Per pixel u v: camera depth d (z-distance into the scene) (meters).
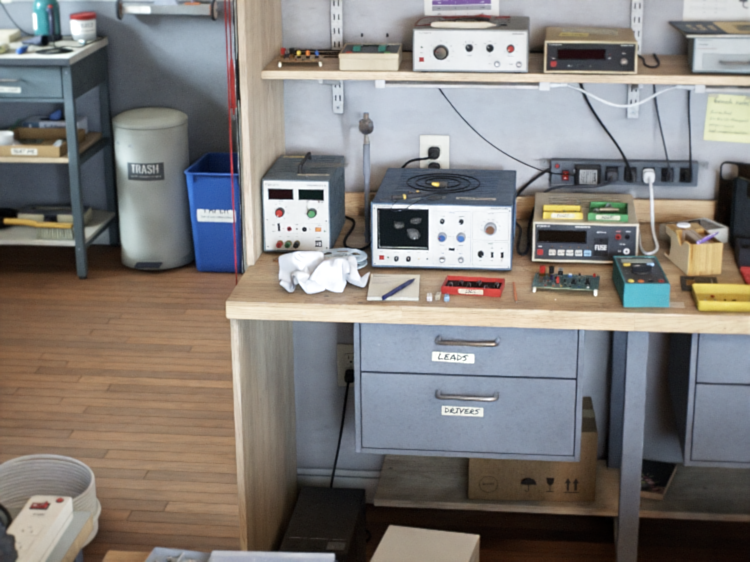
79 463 3.744
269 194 3.240
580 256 3.179
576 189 3.519
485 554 3.566
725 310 2.886
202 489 3.918
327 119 3.537
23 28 5.851
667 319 2.883
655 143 3.461
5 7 5.833
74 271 5.739
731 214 3.276
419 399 3.036
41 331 5.094
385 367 3.023
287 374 3.631
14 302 5.391
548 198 3.351
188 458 4.103
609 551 3.573
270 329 3.389
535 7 3.395
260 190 3.254
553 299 2.971
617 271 3.016
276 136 3.426
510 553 3.570
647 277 2.949
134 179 5.634
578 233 3.163
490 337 2.976
